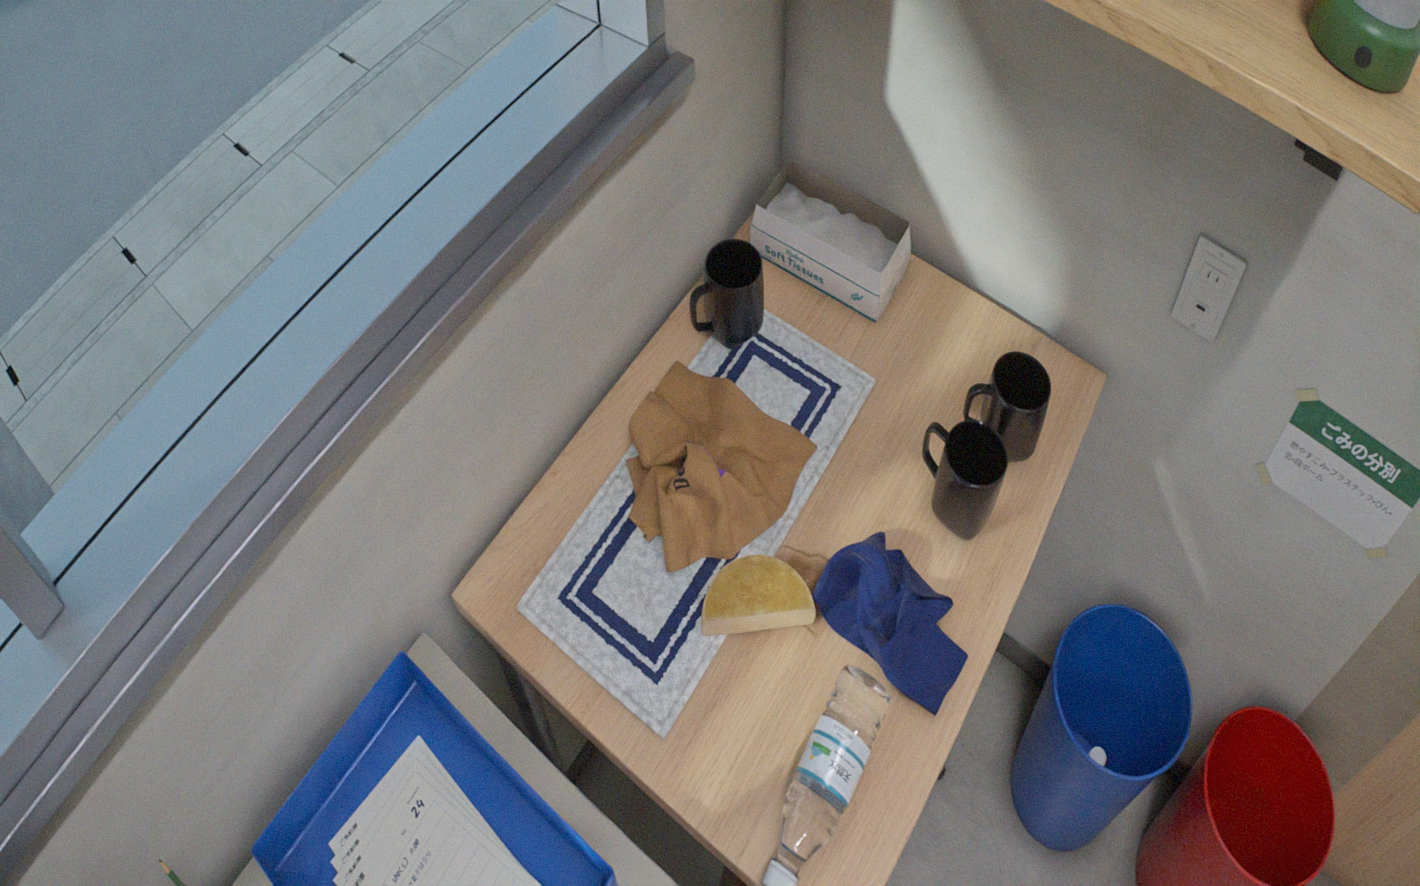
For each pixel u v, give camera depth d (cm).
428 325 86.0
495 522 114.3
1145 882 148.9
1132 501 135.1
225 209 265.6
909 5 115.4
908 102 124.5
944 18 113.0
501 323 100.5
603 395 126.3
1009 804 163.8
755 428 120.0
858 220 135.5
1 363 236.4
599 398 125.6
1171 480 127.4
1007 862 158.0
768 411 121.6
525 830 93.5
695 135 121.3
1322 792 126.0
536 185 95.8
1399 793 126.5
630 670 103.0
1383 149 58.7
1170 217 105.7
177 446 75.4
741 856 91.8
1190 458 122.8
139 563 69.0
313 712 95.2
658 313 131.2
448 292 88.2
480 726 100.2
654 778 96.6
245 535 74.0
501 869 90.8
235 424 76.5
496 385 104.0
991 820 162.4
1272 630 127.5
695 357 127.0
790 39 132.2
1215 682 142.2
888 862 90.7
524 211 93.9
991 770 167.6
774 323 129.8
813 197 139.8
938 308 131.0
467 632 117.9
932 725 98.3
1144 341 118.3
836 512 113.5
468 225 88.9
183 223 263.7
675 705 100.6
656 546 111.4
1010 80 111.5
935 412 121.1
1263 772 139.8
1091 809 140.9
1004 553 109.3
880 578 105.1
